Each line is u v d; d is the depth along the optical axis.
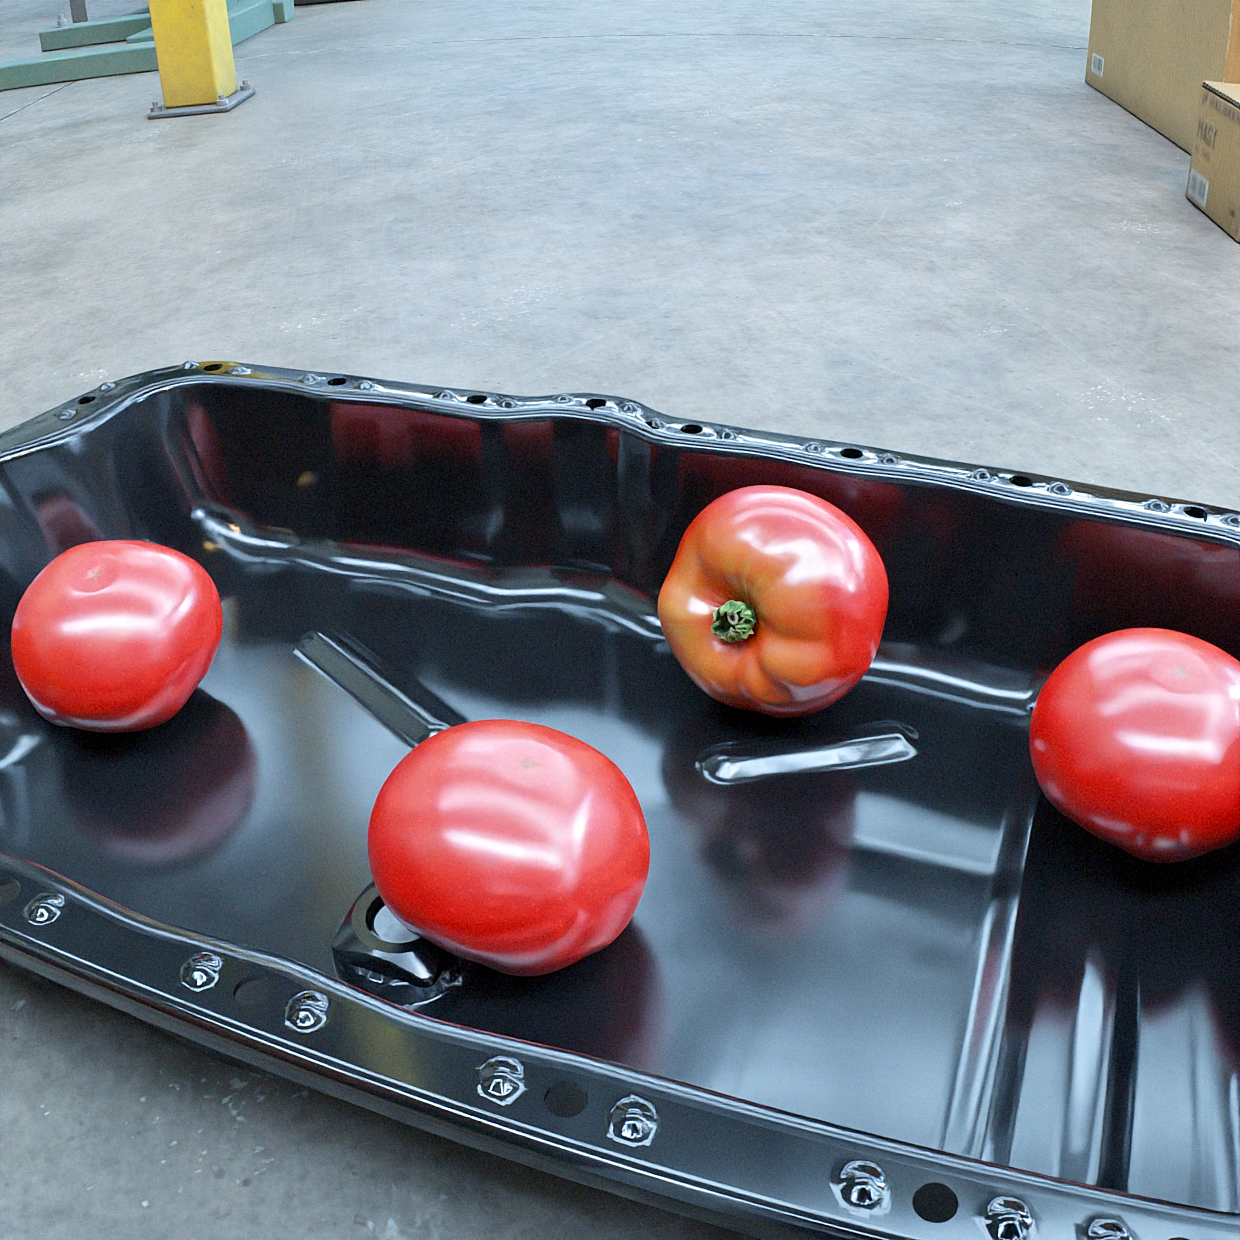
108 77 1.765
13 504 0.503
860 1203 0.220
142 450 0.543
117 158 1.281
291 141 1.271
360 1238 0.300
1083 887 0.386
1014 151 1.147
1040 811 0.411
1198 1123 0.299
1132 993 0.342
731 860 0.403
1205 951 0.357
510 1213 0.306
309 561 0.563
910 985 0.350
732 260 0.884
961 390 0.695
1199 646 0.374
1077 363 0.724
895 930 0.371
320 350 0.777
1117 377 0.708
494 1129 0.239
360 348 0.776
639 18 1.880
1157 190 1.044
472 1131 0.241
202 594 0.456
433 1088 0.247
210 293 0.881
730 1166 0.229
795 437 0.476
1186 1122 0.299
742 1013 0.342
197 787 0.443
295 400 0.535
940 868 0.397
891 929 0.372
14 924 0.285
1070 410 0.672
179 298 0.878
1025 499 0.433
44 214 1.114
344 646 0.503
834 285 0.837
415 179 1.105
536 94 1.398
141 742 0.465
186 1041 0.332
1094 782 0.359
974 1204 0.218
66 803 0.438
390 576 0.551
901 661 0.480
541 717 0.470
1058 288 0.831
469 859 0.329
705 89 1.392
